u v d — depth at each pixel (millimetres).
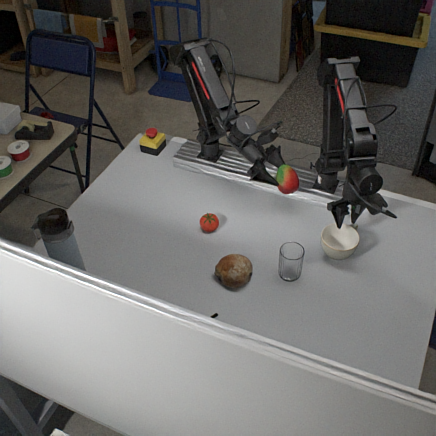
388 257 1494
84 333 864
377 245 1528
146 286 1446
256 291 1423
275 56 3569
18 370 1180
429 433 629
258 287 1433
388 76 3620
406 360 1256
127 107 3550
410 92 3602
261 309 1381
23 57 3964
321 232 1572
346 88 1333
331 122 1485
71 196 2920
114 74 3881
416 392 619
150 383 887
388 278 1439
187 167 1788
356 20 3444
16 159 1998
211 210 1654
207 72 1553
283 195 1686
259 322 1352
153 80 3797
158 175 1783
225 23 3561
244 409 800
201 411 877
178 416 938
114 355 872
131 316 749
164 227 1606
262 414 786
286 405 734
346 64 1357
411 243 1529
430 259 1483
